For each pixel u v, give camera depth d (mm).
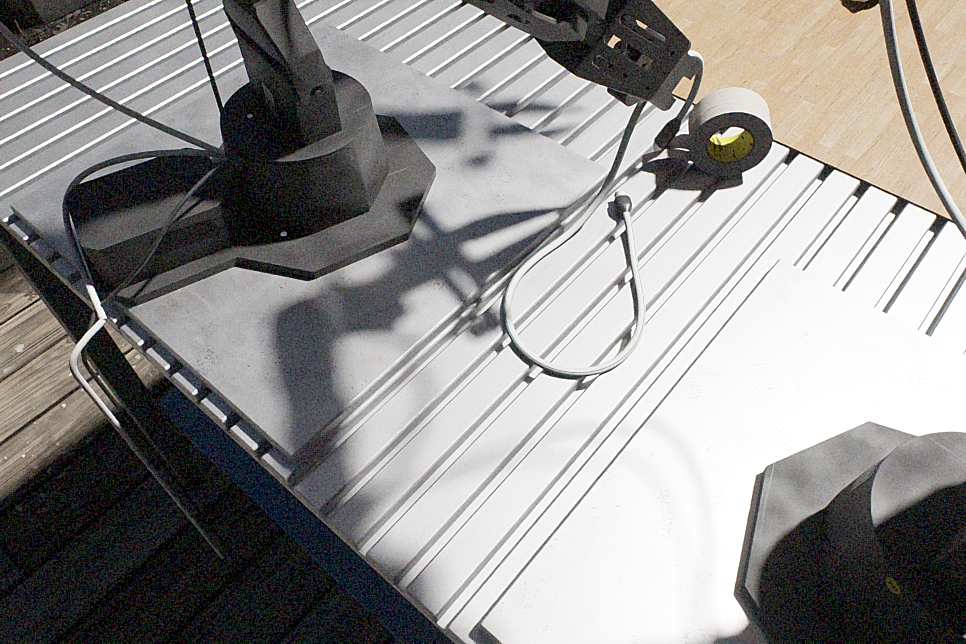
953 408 523
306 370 547
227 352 558
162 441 1285
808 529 461
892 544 381
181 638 1264
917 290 604
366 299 588
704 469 496
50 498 1421
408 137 695
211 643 1258
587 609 442
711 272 618
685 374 543
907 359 549
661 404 527
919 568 373
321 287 596
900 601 375
